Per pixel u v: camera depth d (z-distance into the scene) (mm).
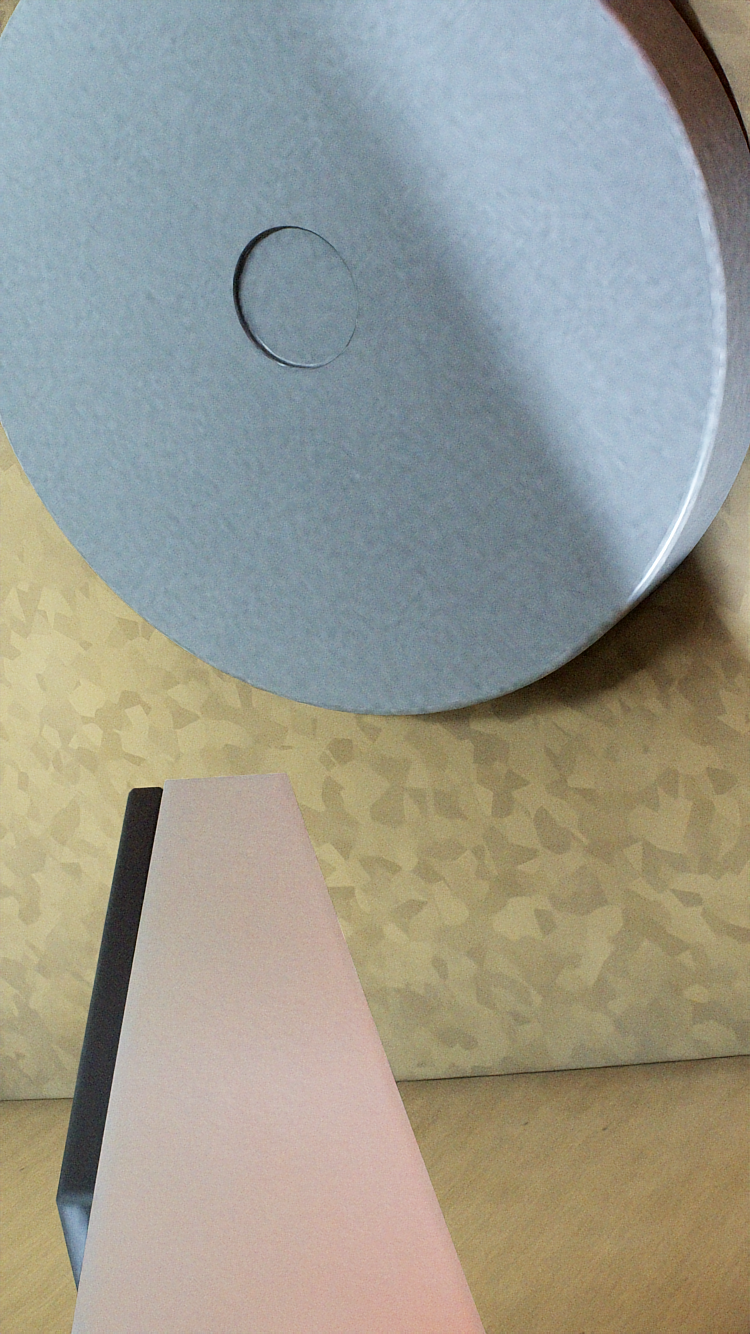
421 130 192
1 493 266
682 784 226
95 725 273
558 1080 247
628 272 186
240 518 223
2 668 279
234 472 221
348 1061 78
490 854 245
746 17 187
